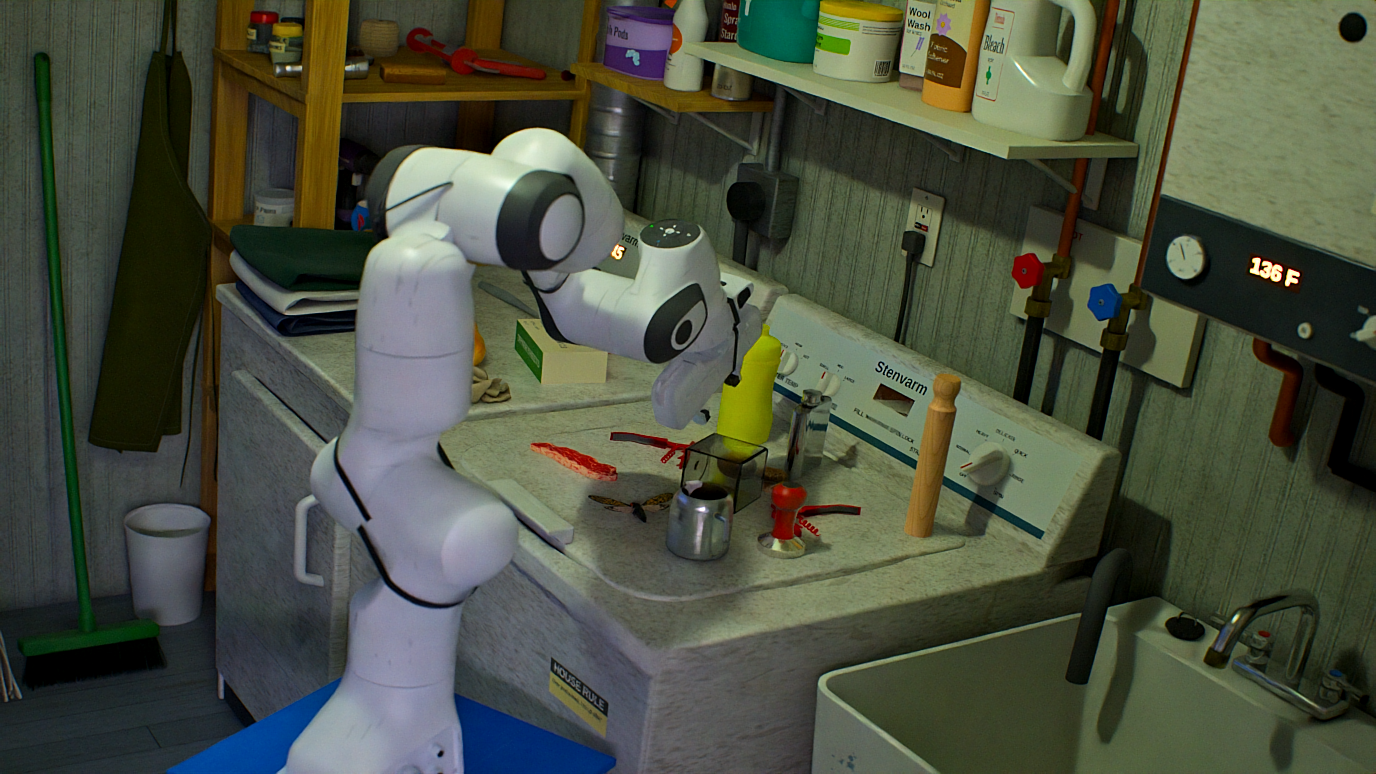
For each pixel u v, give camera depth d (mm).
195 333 3496
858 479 2363
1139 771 2135
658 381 2082
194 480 3625
